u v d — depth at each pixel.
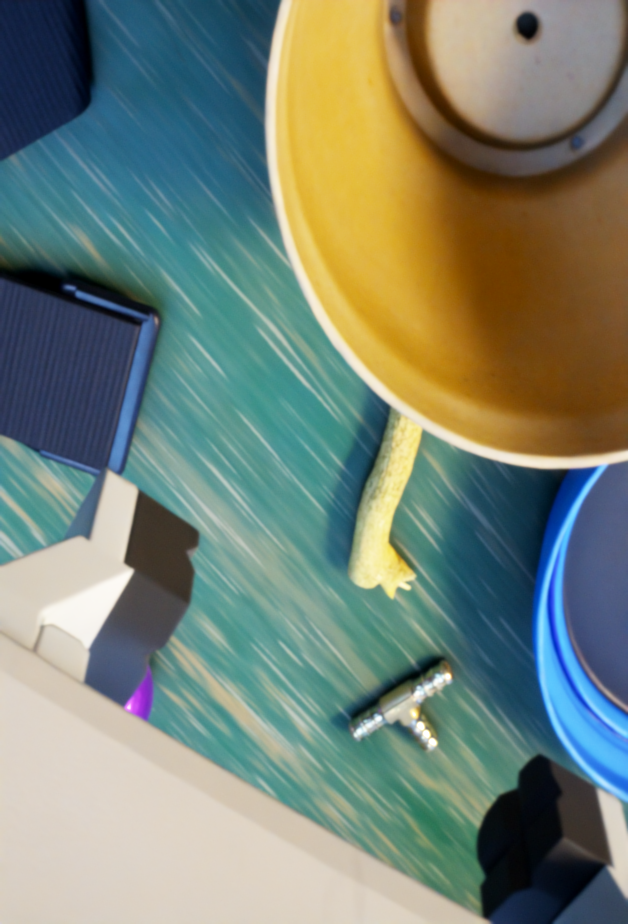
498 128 0.388
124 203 0.427
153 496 0.475
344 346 0.324
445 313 0.371
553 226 0.391
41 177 0.425
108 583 0.144
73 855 0.101
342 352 0.325
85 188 0.425
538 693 0.499
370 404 0.451
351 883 0.117
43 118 0.400
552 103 0.382
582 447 0.335
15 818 0.100
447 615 0.486
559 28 0.372
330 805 0.533
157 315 0.430
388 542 0.475
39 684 0.112
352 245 0.358
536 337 0.371
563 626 0.473
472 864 0.542
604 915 0.162
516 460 0.334
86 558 0.144
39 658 0.116
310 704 0.510
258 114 0.409
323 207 0.349
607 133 0.397
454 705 0.505
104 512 0.153
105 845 0.104
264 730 0.518
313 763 0.524
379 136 0.382
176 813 0.111
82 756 0.109
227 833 0.113
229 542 0.481
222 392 0.454
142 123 0.414
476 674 0.497
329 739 0.518
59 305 0.426
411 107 0.399
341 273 0.343
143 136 0.416
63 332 0.429
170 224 0.428
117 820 0.106
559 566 0.458
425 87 0.394
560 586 0.465
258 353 0.446
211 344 0.446
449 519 0.468
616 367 0.356
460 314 0.373
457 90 0.384
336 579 0.484
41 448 0.448
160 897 0.103
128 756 0.112
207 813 0.113
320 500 0.469
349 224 0.361
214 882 0.108
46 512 0.482
